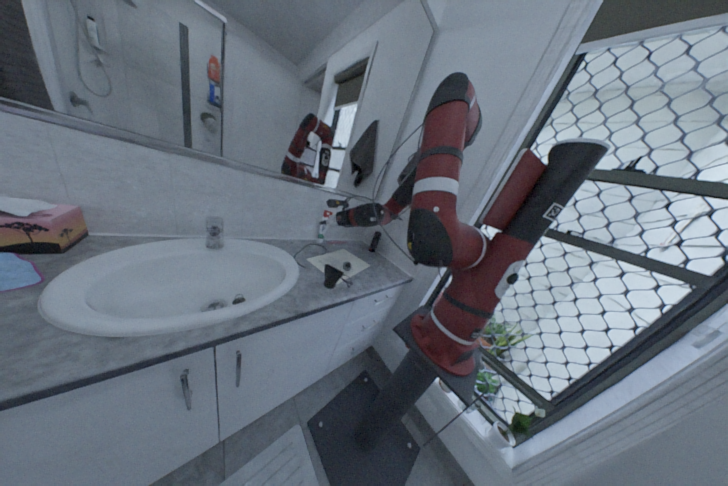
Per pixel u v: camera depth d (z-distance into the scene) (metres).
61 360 0.227
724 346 0.318
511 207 0.344
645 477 0.381
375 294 0.762
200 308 0.483
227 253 0.576
